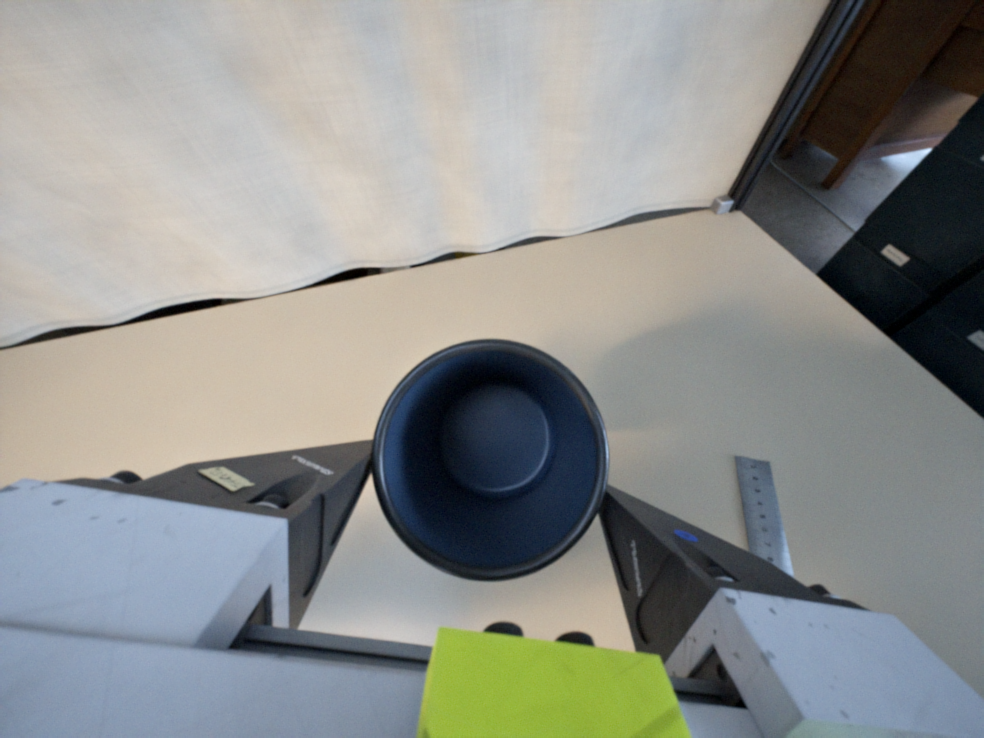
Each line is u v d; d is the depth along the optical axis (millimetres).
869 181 1840
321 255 412
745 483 270
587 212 439
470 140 337
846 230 1621
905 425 291
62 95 248
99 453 313
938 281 982
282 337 382
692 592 74
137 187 304
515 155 366
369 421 318
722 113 387
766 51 342
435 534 116
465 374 156
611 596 234
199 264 378
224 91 276
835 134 1743
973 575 231
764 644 58
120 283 382
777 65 351
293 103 292
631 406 313
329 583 246
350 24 256
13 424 335
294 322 394
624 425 303
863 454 279
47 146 277
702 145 414
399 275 431
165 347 382
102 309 390
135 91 255
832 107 1730
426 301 403
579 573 242
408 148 337
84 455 312
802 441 288
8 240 315
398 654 57
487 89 308
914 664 62
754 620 62
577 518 107
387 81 290
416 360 355
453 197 389
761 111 386
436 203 393
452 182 374
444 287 415
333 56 267
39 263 337
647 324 367
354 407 327
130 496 55
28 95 248
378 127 312
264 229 361
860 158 1680
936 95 1542
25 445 321
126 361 373
